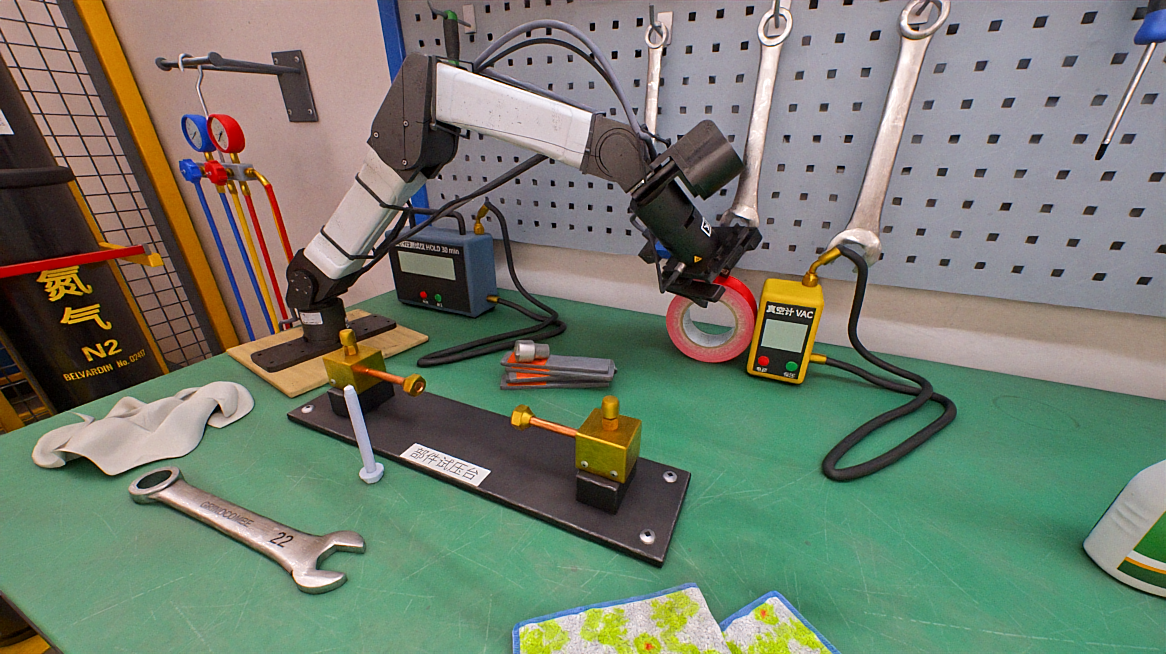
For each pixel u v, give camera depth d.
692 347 0.651
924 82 0.517
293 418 0.505
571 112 0.445
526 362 0.577
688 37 0.599
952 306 0.625
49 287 0.943
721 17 0.605
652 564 0.340
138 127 1.241
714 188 0.457
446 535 0.367
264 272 1.348
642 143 0.439
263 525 0.365
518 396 0.562
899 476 0.434
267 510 0.391
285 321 0.744
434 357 0.649
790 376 0.580
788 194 0.623
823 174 0.596
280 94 1.019
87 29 1.134
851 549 0.357
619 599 0.313
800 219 0.629
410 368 0.628
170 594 0.320
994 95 0.497
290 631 0.296
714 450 0.468
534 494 0.396
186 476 0.429
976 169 0.556
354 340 0.488
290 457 0.454
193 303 1.444
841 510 0.394
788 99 0.579
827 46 0.541
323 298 0.611
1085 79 0.465
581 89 0.687
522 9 0.677
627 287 0.834
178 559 0.346
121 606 0.312
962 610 0.312
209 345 1.518
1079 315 0.571
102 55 1.156
